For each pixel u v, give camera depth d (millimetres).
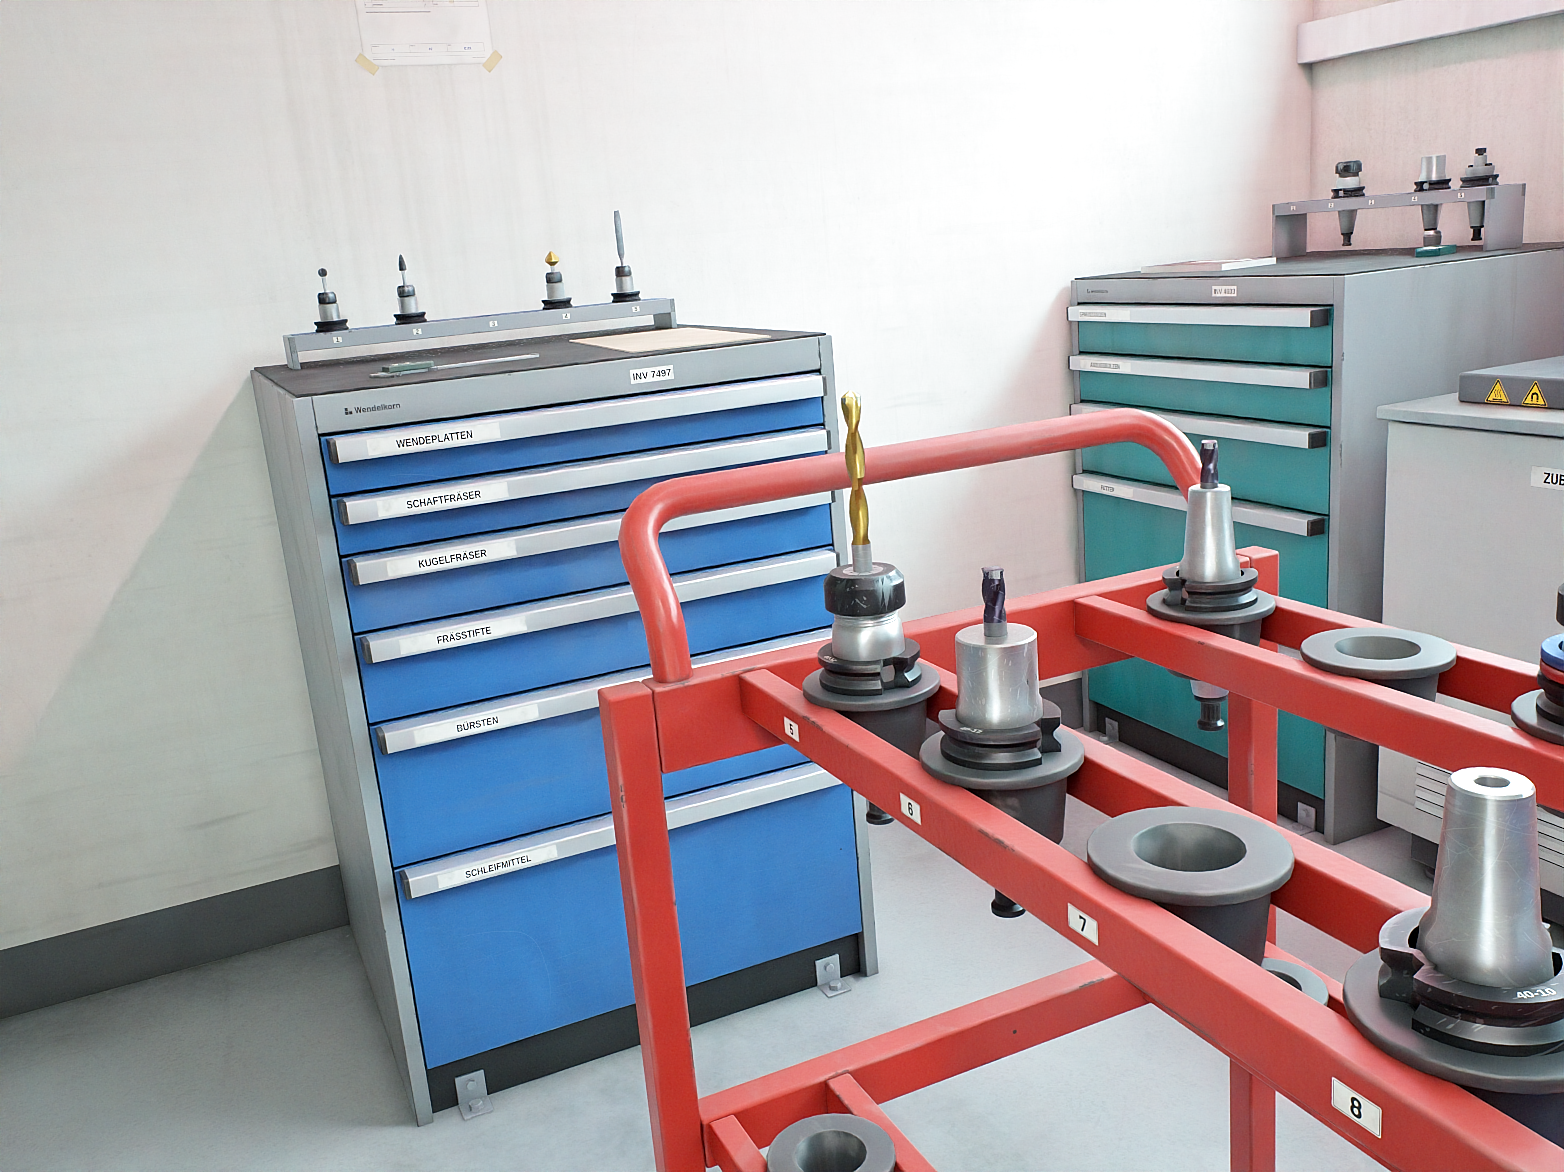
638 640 1854
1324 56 2901
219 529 2228
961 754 696
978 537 2863
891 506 2758
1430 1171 421
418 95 2229
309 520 1693
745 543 1894
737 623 1913
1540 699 703
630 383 1779
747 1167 904
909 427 2740
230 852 2336
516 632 1744
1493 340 2350
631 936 916
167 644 2229
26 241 2038
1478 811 434
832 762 780
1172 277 2547
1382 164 2872
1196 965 508
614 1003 1948
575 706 1798
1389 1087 431
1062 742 715
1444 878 448
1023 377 2833
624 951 1938
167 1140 1879
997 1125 1758
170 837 2290
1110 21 2755
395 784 1750
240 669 2285
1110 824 616
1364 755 2417
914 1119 1783
